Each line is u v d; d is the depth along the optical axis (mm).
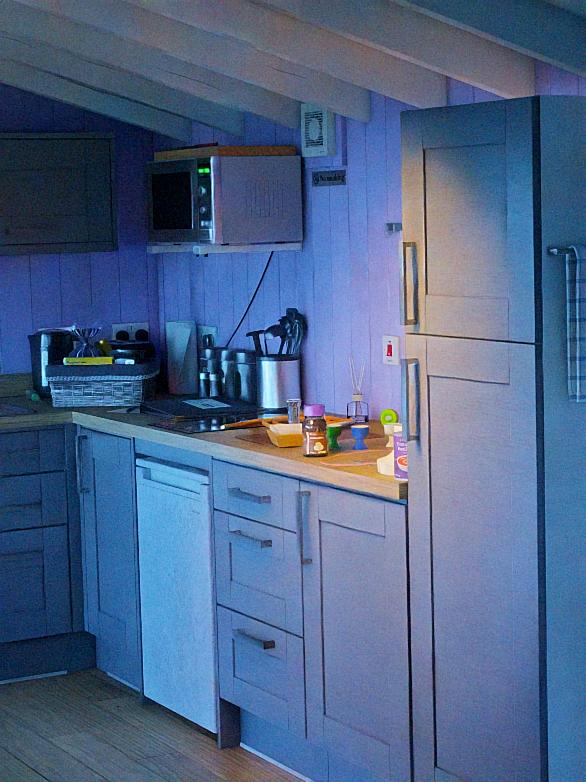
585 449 3731
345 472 4311
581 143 3666
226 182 5460
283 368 5631
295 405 5075
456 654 3996
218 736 5088
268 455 4652
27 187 6017
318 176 5534
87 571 5869
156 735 5236
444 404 3965
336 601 4453
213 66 4983
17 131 6308
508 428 3760
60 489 5849
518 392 3708
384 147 5192
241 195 5489
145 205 6574
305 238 5637
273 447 4795
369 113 5246
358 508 4312
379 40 4308
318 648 4537
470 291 3846
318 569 4507
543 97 3610
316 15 4216
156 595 5396
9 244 6013
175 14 4475
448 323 3916
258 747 5015
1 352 6342
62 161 6065
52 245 6069
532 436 3677
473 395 3864
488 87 4483
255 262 5944
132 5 4847
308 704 4605
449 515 3980
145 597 5470
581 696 3775
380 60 4782
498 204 3734
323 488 4455
